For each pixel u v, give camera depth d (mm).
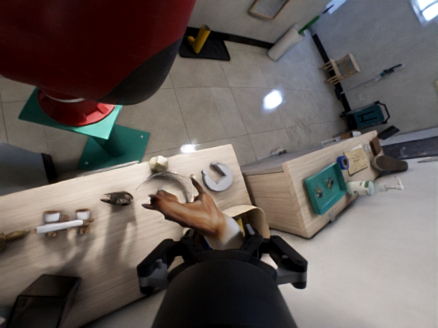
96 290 317
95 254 331
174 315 56
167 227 417
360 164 657
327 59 2787
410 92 1988
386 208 462
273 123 1827
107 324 295
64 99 323
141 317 302
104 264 335
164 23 123
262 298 63
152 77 177
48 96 318
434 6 1569
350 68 2533
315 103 2353
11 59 119
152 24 119
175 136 1304
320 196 474
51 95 305
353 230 416
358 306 214
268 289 72
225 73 1647
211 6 1262
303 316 228
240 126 1608
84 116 399
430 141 1166
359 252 327
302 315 230
